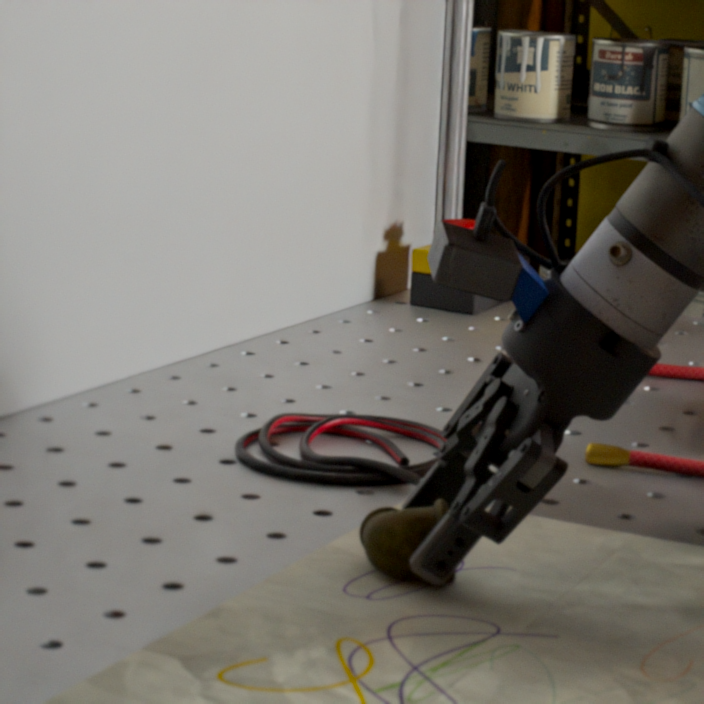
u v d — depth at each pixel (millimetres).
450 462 1022
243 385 1390
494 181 952
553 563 1036
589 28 3356
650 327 950
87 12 1293
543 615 954
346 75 1637
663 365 1487
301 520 1085
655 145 940
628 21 3519
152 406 1313
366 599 962
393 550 976
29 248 1264
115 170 1346
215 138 1461
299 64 1563
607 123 2563
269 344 1528
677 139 947
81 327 1328
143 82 1365
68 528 1039
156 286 1409
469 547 956
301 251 1601
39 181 1266
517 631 930
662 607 974
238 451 1198
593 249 956
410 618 939
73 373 1325
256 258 1536
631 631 937
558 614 957
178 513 1082
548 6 3357
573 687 861
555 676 873
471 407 1012
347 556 1027
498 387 988
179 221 1428
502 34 2616
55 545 1009
